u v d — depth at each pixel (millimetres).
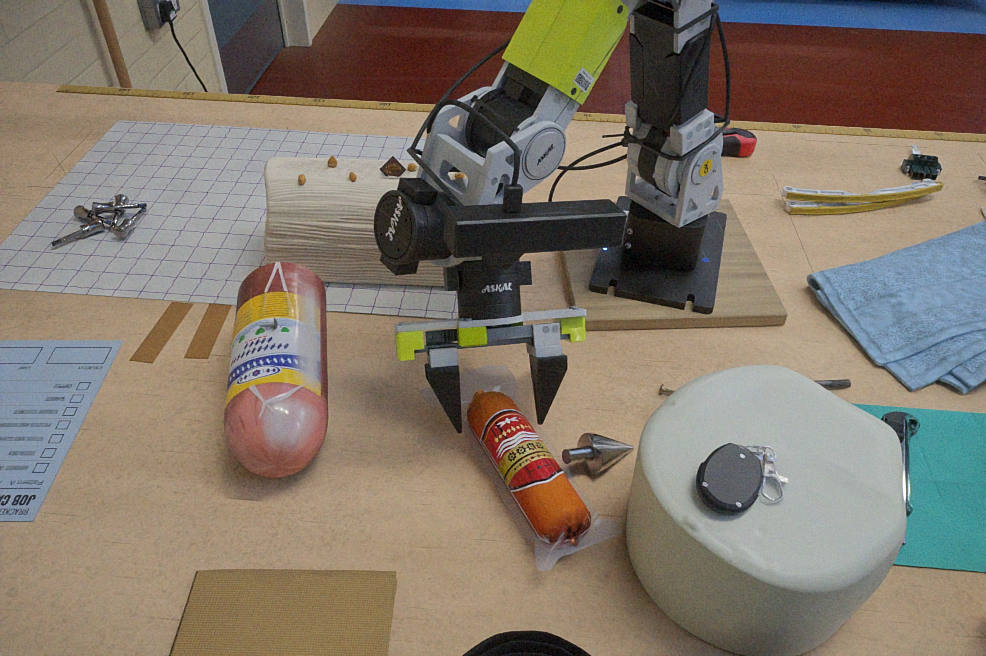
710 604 511
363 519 618
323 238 792
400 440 679
